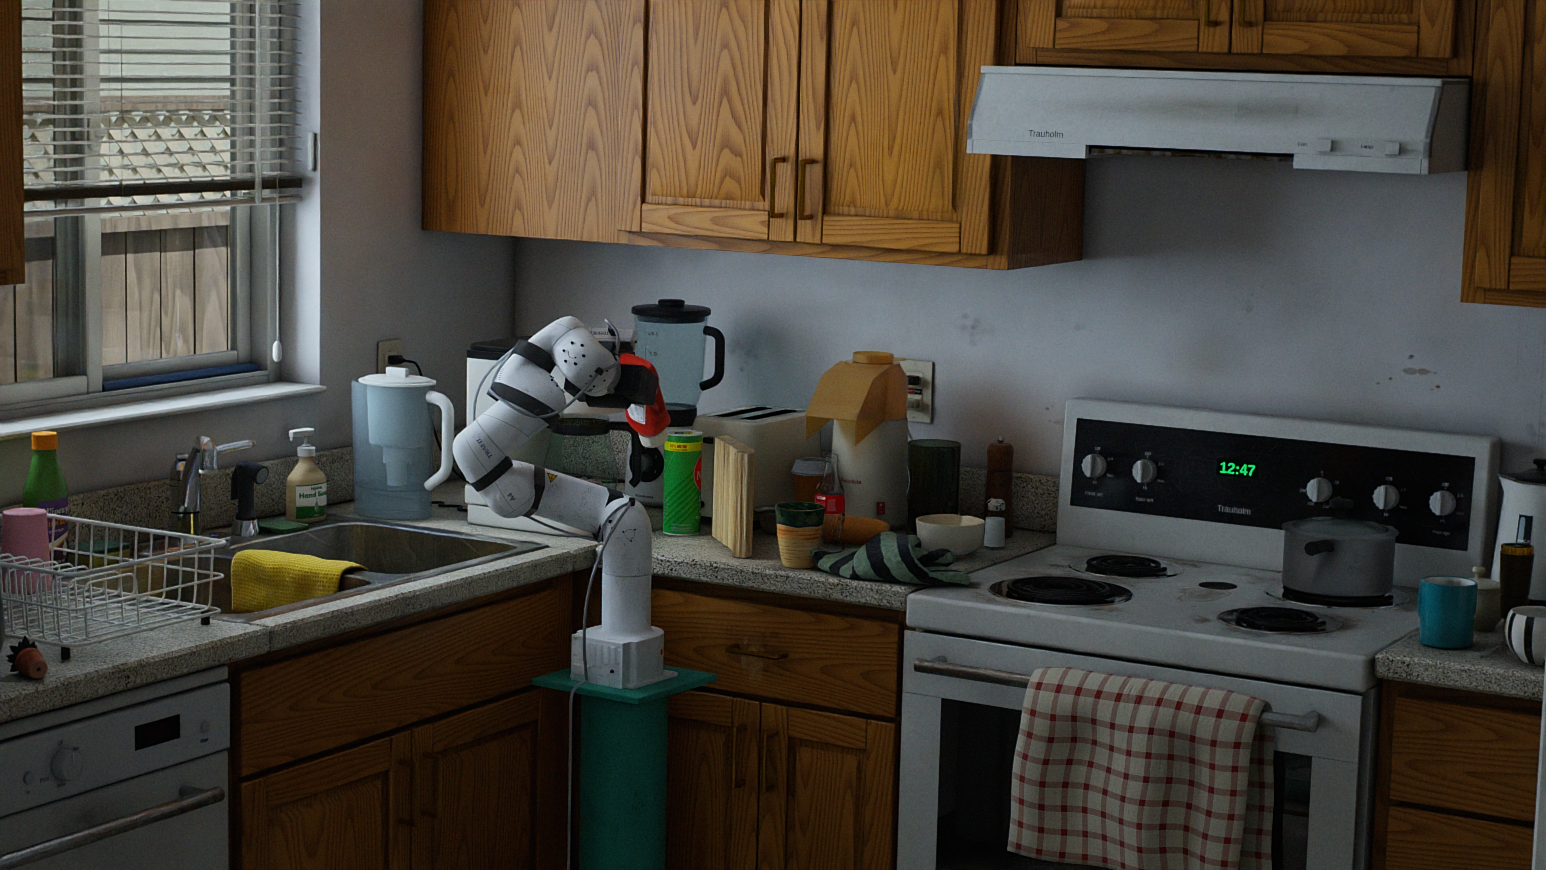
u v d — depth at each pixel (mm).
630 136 4957
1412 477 4540
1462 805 4005
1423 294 4573
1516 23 4122
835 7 4723
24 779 3635
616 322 5409
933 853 4417
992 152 4418
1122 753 4127
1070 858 4205
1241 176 4715
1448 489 4510
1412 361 4594
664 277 5340
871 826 4524
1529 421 4504
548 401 4408
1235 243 4733
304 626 4082
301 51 4974
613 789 4481
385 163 5140
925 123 4652
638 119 4944
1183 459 4745
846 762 4539
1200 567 4682
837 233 4759
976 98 4446
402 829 4372
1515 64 4130
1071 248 4836
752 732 4624
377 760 4301
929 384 5061
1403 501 4548
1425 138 4055
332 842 4226
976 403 5022
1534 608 4012
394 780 4342
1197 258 4772
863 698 4506
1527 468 4514
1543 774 987
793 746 4595
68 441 4504
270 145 4996
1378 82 4122
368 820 4298
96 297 4666
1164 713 4089
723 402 5301
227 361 5010
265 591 4484
